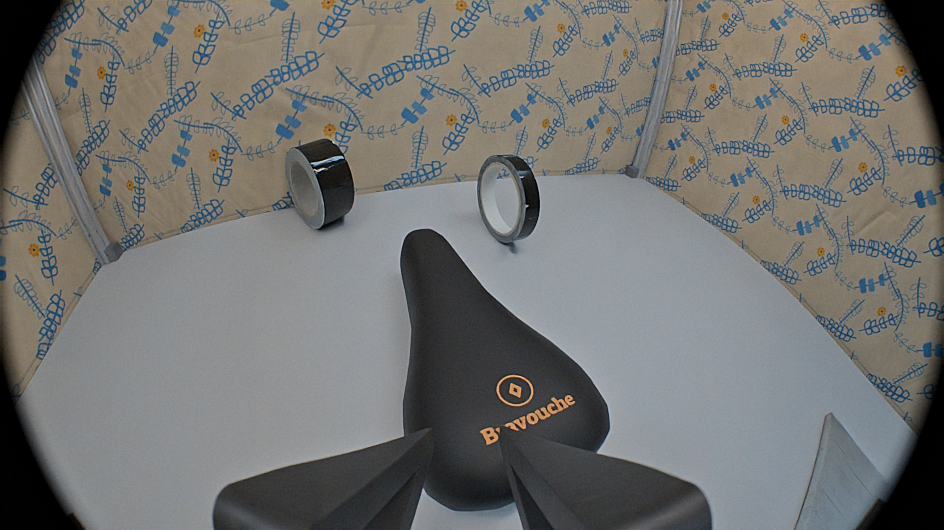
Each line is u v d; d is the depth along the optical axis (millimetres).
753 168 397
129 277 220
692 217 541
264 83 280
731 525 90
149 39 134
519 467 63
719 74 398
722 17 319
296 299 262
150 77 167
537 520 52
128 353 143
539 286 316
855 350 180
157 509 59
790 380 192
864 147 142
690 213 559
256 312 238
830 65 151
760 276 380
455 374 155
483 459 114
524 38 391
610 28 422
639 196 581
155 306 203
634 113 584
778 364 216
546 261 353
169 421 120
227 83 249
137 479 66
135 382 126
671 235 452
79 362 96
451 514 132
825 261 261
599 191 564
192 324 204
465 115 445
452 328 183
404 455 63
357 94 354
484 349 170
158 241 295
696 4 358
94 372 102
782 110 290
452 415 134
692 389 208
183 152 262
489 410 135
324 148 312
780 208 354
